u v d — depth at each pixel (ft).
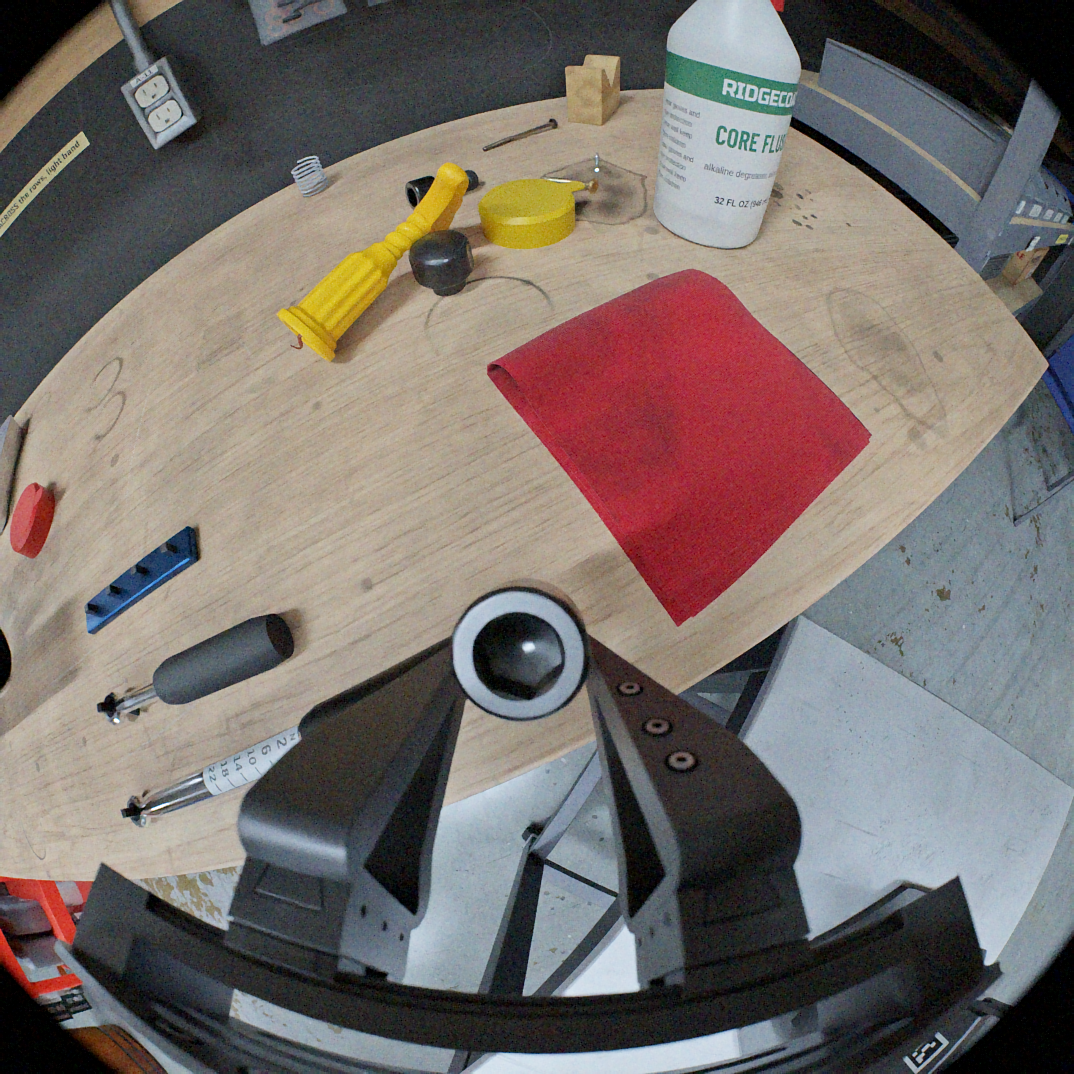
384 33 0.857
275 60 0.768
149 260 1.183
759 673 0.909
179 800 0.527
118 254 1.055
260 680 0.653
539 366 0.717
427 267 0.786
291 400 0.839
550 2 0.897
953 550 3.361
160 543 0.762
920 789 0.653
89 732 0.628
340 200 1.134
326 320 0.762
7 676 0.495
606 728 0.327
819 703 0.766
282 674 0.654
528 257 0.918
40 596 0.762
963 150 0.690
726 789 0.183
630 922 0.226
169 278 1.156
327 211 1.116
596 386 0.743
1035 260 1.982
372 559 0.707
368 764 0.215
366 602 0.684
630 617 0.643
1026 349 0.765
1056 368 2.186
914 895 0.528
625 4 0.938
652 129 1.178
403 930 0.209
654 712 0.262
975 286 0.861
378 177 1.164
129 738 0.624
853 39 0.973
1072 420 2.223
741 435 0.701
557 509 0.708
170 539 0.732
